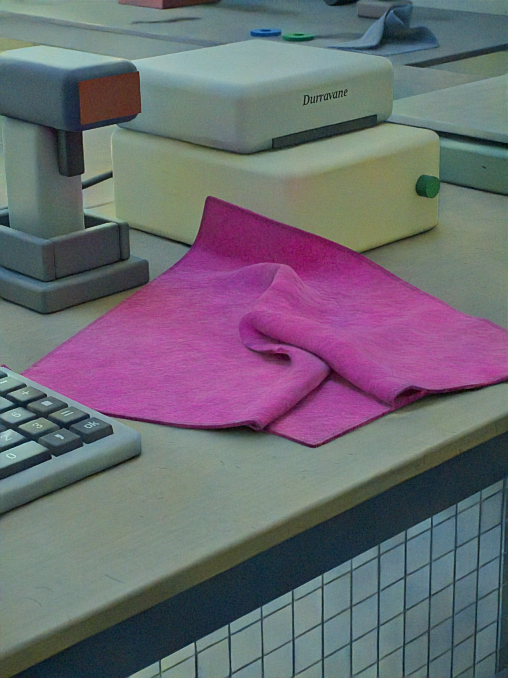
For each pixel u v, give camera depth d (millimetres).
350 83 1154
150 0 3214
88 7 3257
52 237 1030
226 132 1099
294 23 2957
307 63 1164
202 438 819
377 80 1177
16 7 3281
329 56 1193
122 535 712
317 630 2380
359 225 1128
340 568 2570
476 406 853
